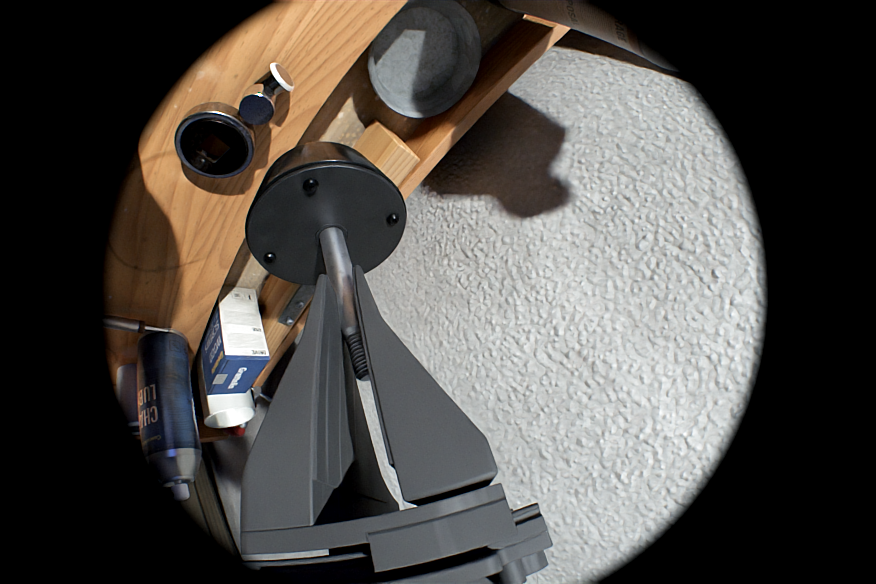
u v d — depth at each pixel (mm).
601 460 185
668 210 182
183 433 199
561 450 204
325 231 128
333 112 225
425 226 318
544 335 228
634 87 199
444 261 297
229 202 196
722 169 157
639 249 193
